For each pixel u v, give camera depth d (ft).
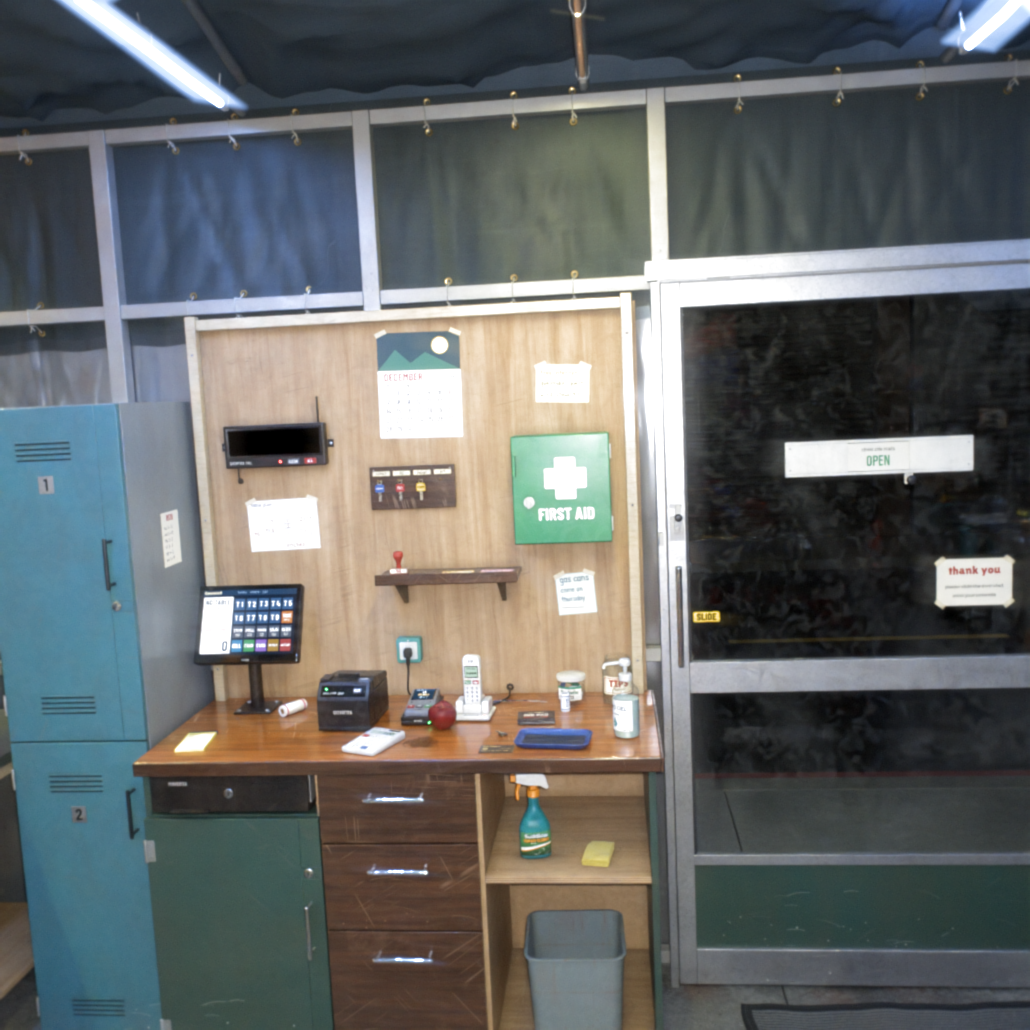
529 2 8.256
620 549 9.494
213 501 9.810
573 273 9.523
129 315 9.748
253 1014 8.535
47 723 8.710
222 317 9.843
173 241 9.853
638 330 9.486
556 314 9.287
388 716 9.219
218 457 9.751
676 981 9.821
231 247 9.812
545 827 8.525
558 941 9.176
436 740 8.506
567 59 9.238
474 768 8.020
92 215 9.840
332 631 9.856
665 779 9.588
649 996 9.182
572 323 9.283
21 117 9.816
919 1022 9.104
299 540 9.775
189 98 9.463
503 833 9.076
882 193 9.146
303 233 9.713
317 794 8.311
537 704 9.371
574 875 8.221
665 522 9.293
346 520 9.708
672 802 9.608
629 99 9.077
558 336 9.309
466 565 9.651
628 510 9.344
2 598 8.609
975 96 8.959
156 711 8.847
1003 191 9.055
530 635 9.675
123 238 9.836
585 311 9.259
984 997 9.462
